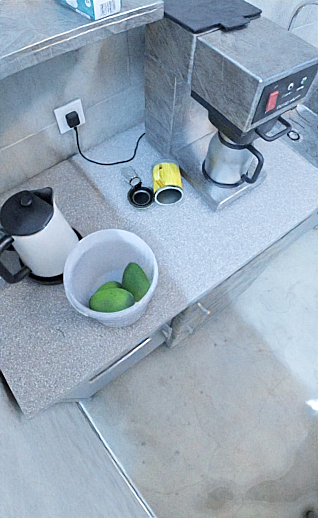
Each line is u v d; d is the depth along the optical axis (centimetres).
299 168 98.3
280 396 151.1
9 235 60.4
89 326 74.5
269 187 94.4
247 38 57.1
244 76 53.2
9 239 61.8
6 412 64.8
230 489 132.5
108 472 107.1
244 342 163.0
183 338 154.1
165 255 83.4
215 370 156.5
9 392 73.6
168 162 86.8
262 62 53.3
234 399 150.4
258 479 134.3
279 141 103.5
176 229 87.1
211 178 88.6
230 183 87.5
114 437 141.8
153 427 144.2
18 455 56.9
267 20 61.2
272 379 154.8
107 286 71.8
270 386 153.3
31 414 65.5
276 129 105.8
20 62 45.7
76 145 95.9
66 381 68.9
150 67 75.3
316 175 97.3
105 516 74.9
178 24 58.7
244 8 61.4
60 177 94.3
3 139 77.9
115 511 84.4
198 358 158.9
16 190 91.9
